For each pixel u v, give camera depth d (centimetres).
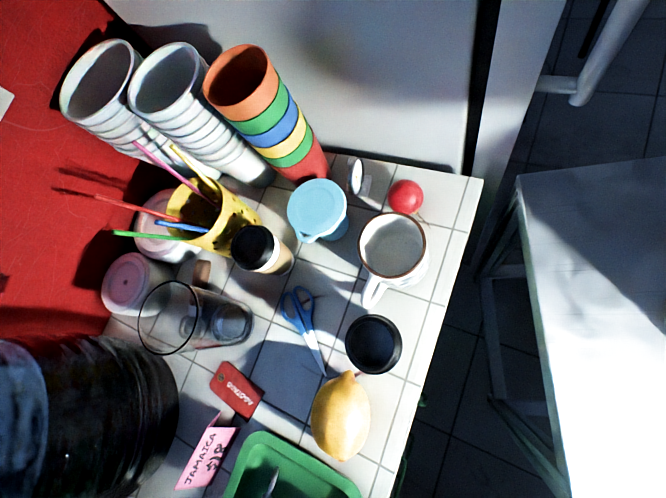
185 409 52.8
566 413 39.9
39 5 43.0
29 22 42.6
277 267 48.3
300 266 53.4
